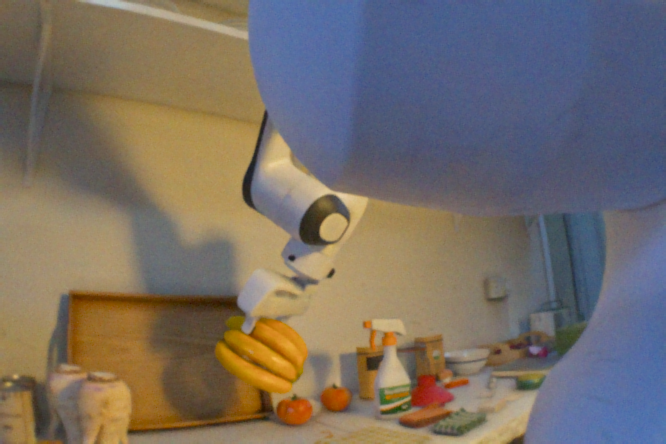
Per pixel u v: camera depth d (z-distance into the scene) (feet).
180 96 3.161
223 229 3.323
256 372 2.054
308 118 0.268
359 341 3.791
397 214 4.526
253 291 2.056
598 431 0.230
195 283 3.067
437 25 0.200
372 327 2.690
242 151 3.616
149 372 2.528
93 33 2.230
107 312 2.579
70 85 2.740
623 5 0.184
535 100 0.214
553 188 0.272
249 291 2.065
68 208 2.634
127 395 1.729
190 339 2.824
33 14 1.910
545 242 6.499
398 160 0.264
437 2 0.195
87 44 2.322
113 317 2.586
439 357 3.802
